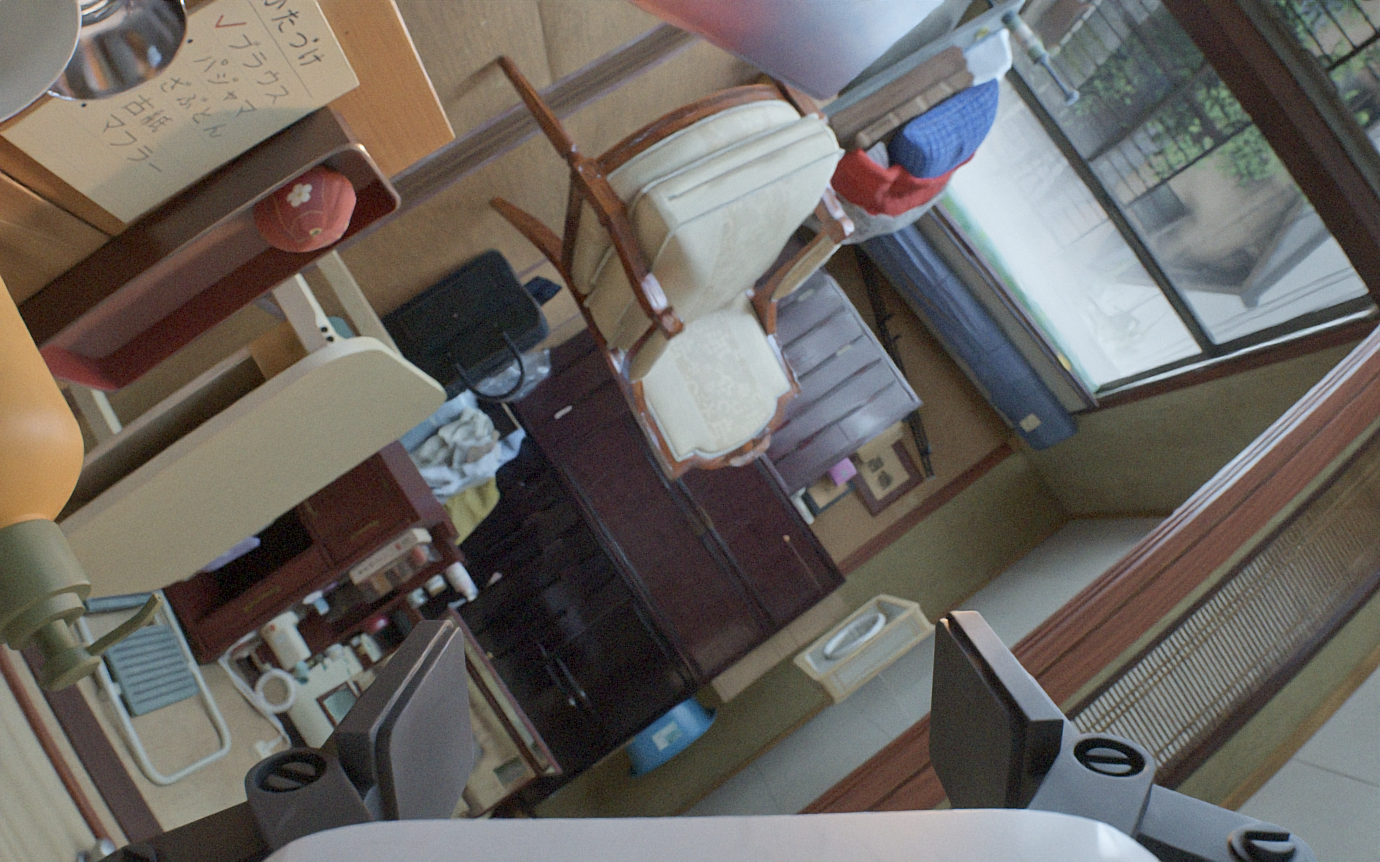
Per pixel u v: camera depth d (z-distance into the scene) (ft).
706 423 7.381
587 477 12.954
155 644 6.727
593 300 6.712
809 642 14.820
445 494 11.446
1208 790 6.092
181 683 6.816
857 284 15.871
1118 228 10.411
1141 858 0.245
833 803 5.910
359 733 0.349
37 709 5.170
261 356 4.010
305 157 1.385
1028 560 14.984
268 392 3.848
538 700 12.408
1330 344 8.015
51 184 1.140
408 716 0.381
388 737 0.357
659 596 12.800
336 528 7.751
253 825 0.319
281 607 7.550
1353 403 6.585
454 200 6.878
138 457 4.172
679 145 5.484
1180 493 11.965
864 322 14.272
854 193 8.330
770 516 13.143
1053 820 0.268
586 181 5.335
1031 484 15.639
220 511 4.793
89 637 5.925
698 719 12.903
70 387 5.447
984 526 15.434
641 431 13.139
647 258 5.674
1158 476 12.238
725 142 5.654
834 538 15.130
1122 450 12.725
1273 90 6.975
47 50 0.686
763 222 5.868
